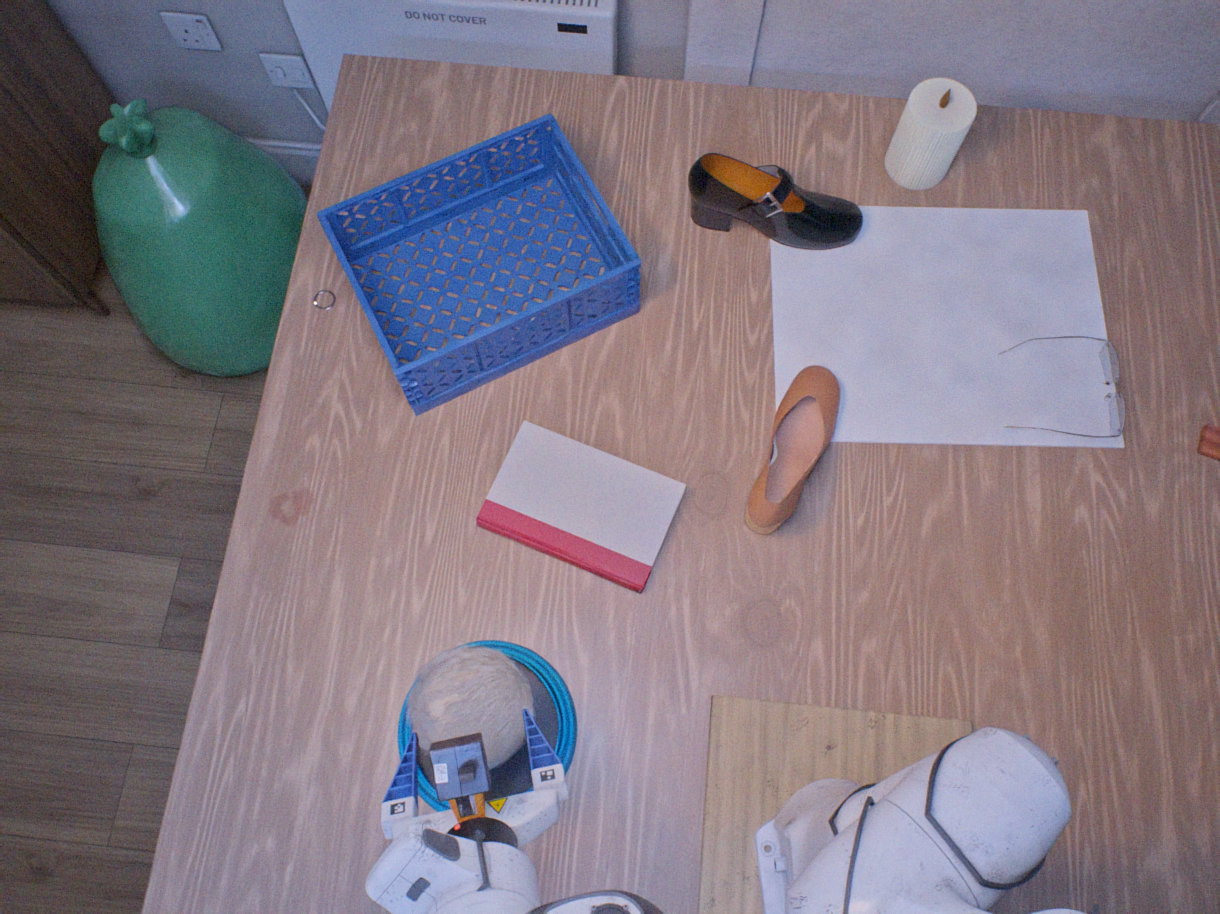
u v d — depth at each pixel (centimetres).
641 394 130.6
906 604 121.3
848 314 134.0
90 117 196.4
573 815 113.2
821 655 119.2
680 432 128.8
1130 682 118.1
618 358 132.3
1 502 201.5
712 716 115.8
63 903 176.6
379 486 126.3
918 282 135.7
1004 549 123.6
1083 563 123.0
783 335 133.0
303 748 115.6
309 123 207.8
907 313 134.1
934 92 131.2
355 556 123.3
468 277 135.4
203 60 192.8
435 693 94.3
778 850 109.9
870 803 81.8
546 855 111.7
